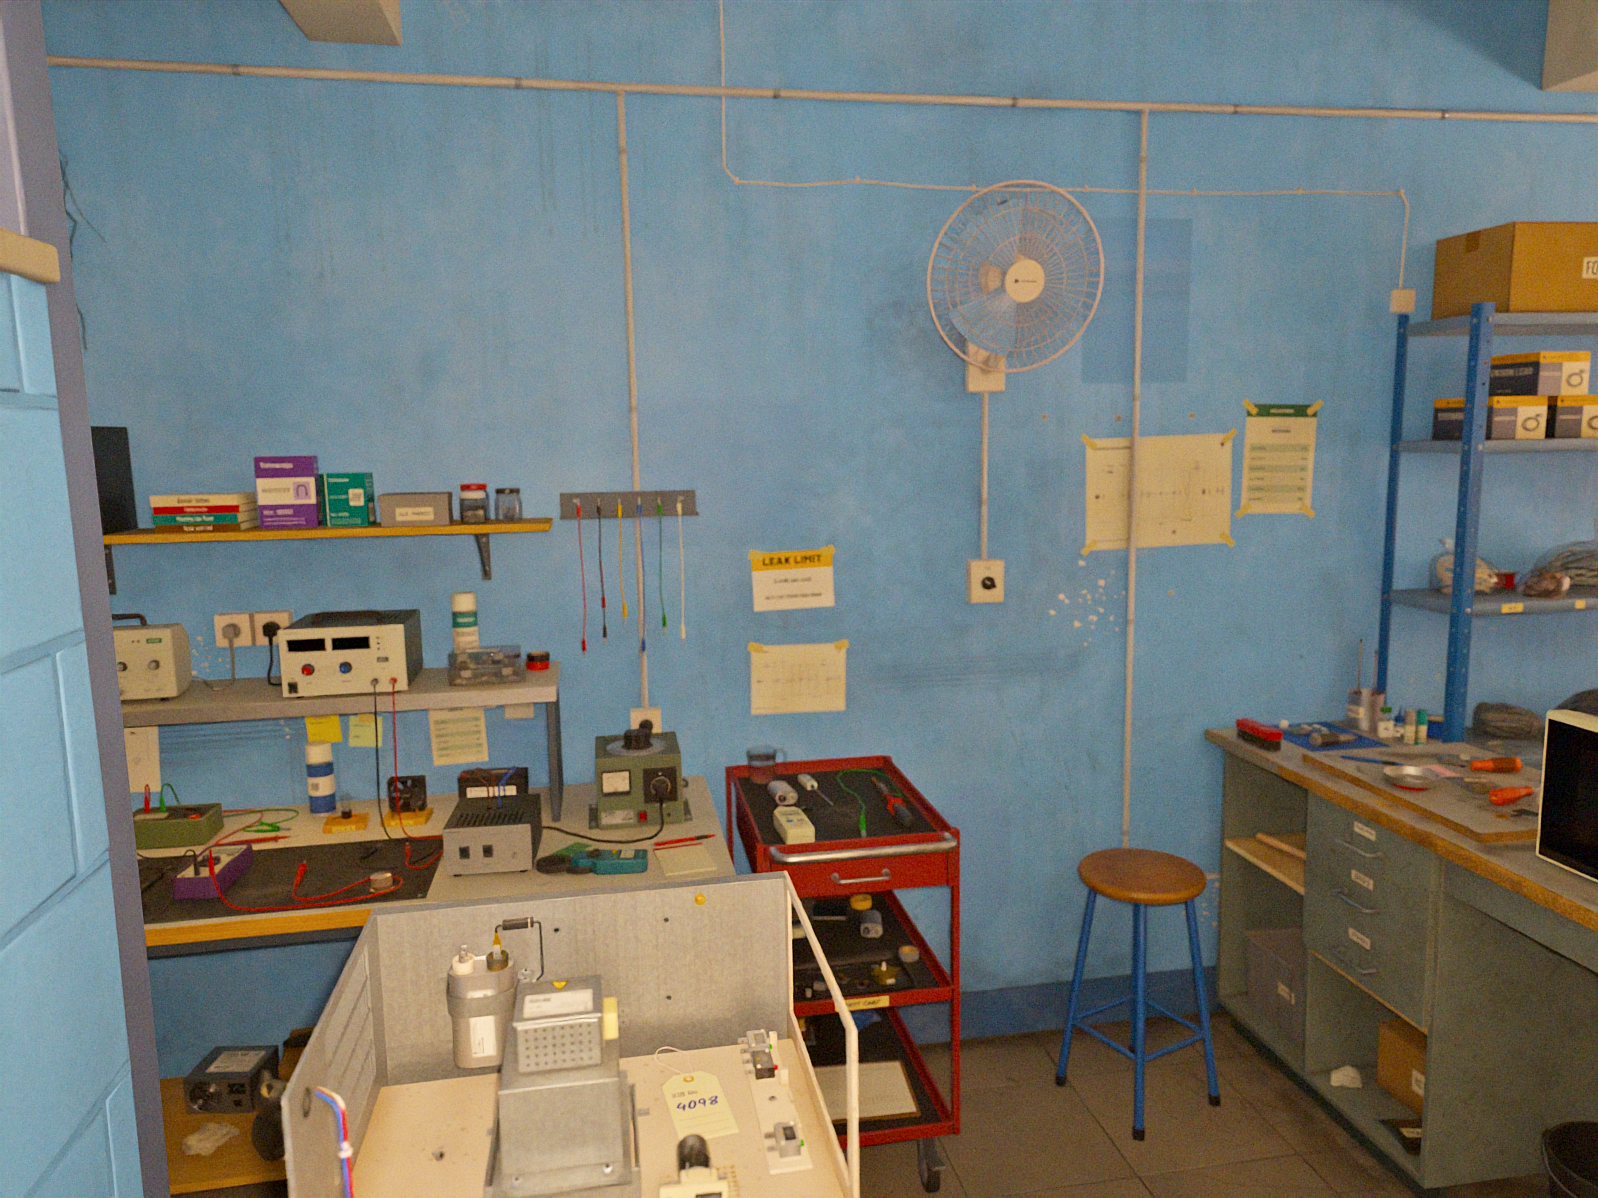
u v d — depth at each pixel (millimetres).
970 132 2822
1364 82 2994
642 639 2777
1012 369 2734
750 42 2697
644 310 2737
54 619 927
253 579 2660
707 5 2668
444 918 950
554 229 2674
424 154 2600
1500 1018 2387
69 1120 919
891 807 2578
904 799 2691
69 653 948
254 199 2549
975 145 2829
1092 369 2967
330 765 2657
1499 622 3301
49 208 971
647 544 2817
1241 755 2954
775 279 2784
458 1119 886
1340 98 2988
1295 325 3055
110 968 1001
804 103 2739
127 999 1054
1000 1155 2665
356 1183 813
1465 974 2356
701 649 2879
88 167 2482
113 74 2467
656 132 2686
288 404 2621
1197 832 3217
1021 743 3079
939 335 2879
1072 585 3042
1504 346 3179
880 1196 2529
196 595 2642
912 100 2765
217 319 2569
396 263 2621
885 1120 2543
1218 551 3107
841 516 2898
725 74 2696
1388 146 3032
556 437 2741
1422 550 3222
